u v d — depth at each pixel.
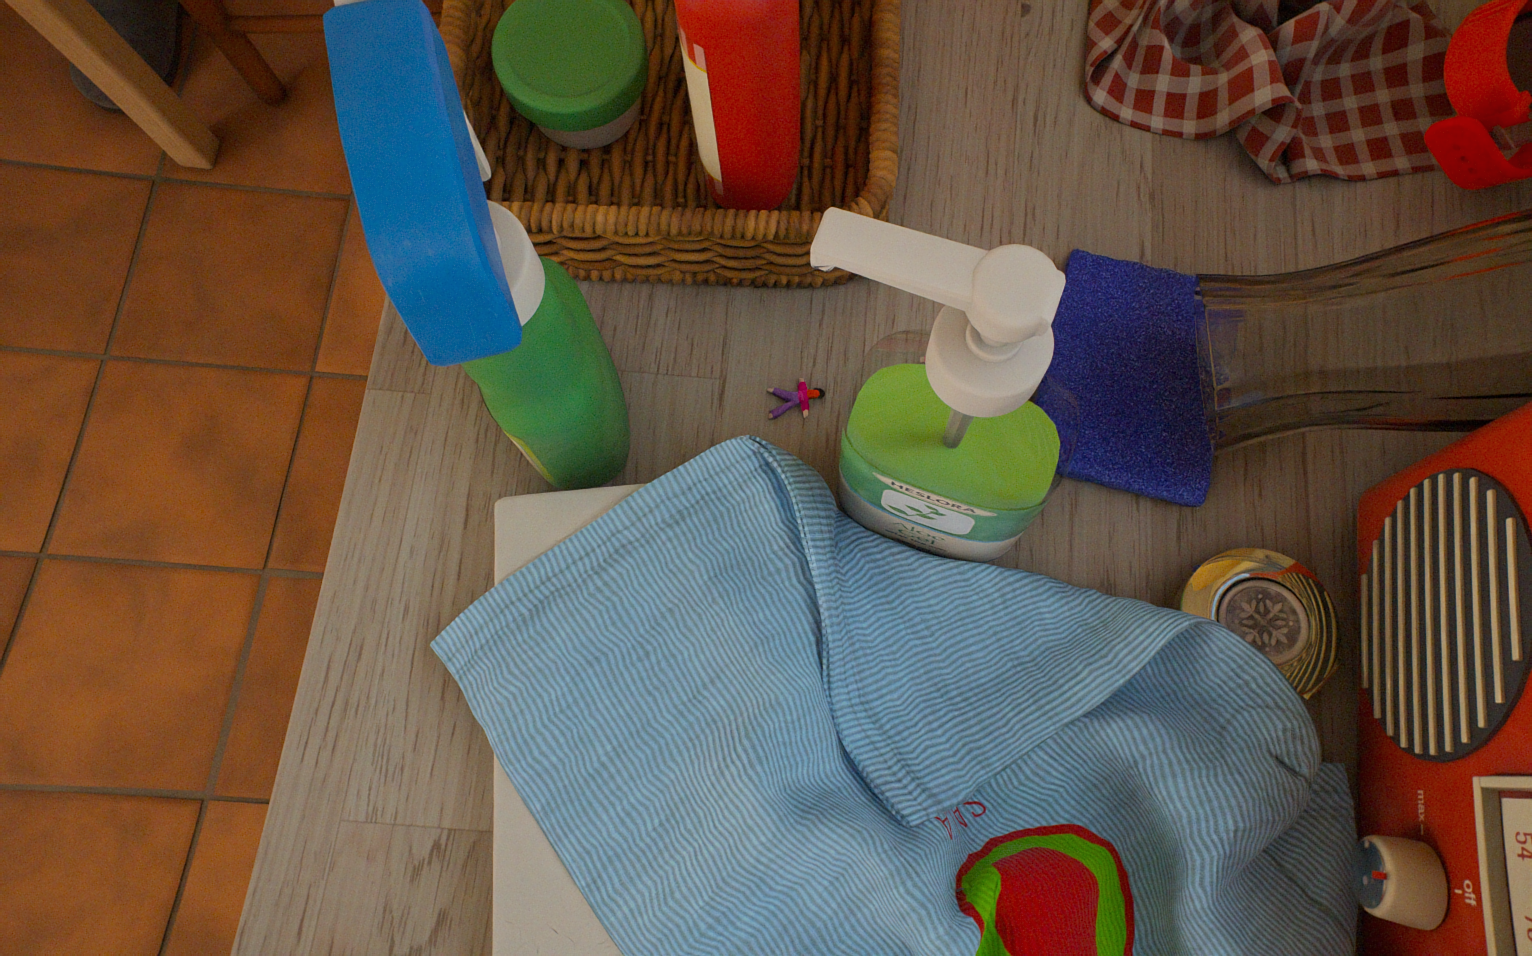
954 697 0.392
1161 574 0.414
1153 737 0.366
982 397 0.274
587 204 0.455
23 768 1.187
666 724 0.370
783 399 0.436
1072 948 0.344
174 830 1.164
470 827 0.391
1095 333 0.434
